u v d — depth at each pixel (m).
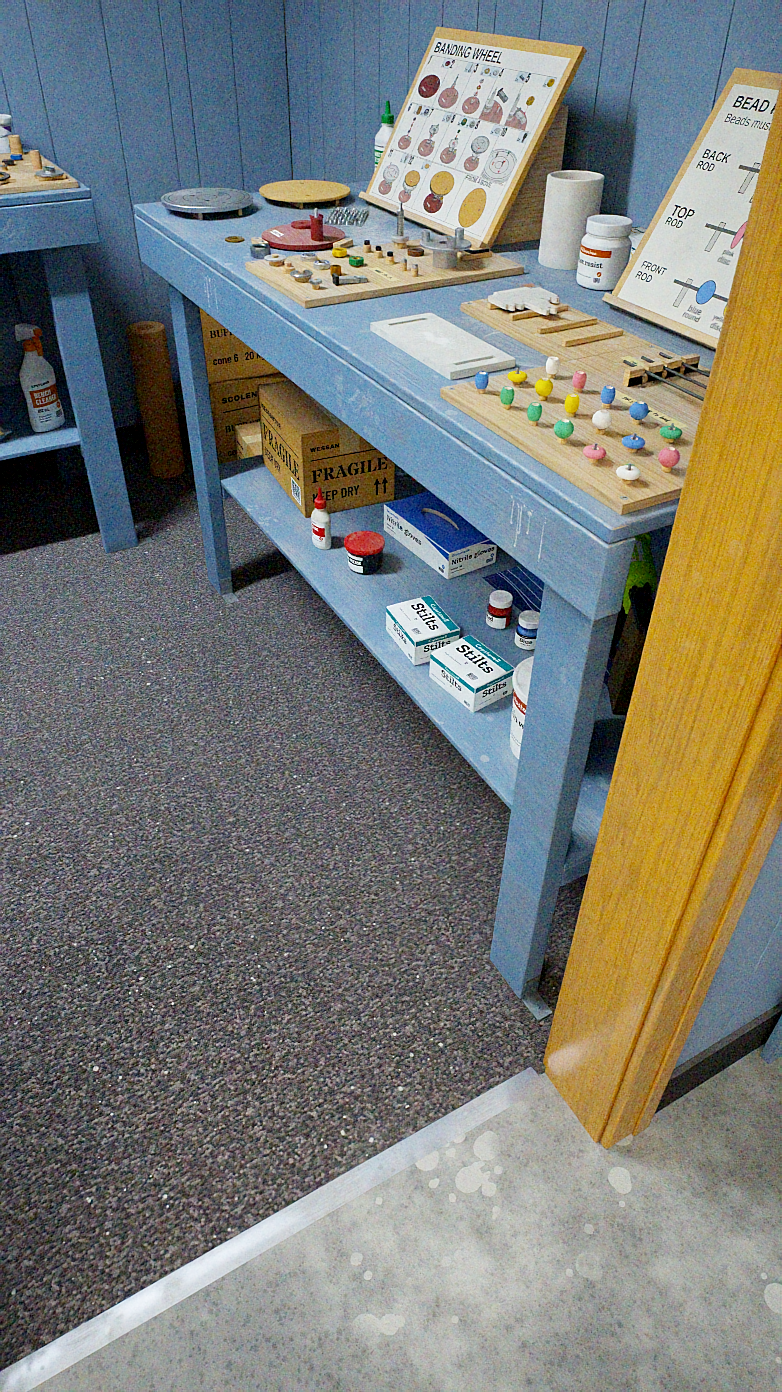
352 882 1.643
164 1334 1.108
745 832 0.865
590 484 0.890
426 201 1.709
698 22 1.395
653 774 0.904
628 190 1.617
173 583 2.394
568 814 1.193
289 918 1.581
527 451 0.963
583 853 1.290
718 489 0.715
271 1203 1.225
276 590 2.374
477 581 1.834
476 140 1.621
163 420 2.741
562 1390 1.070
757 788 0.819
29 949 1.527
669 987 1.015
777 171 0.589
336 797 1.805
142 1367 1.082
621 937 1.054
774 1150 1.286
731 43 1.358
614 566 0.880
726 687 0.776
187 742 1.923
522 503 0.958
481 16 1.808
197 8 2.374
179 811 1.771
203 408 2.033
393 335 1.218
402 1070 1.371
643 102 1.530
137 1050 1.391
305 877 1.650
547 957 1.526
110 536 2.477
